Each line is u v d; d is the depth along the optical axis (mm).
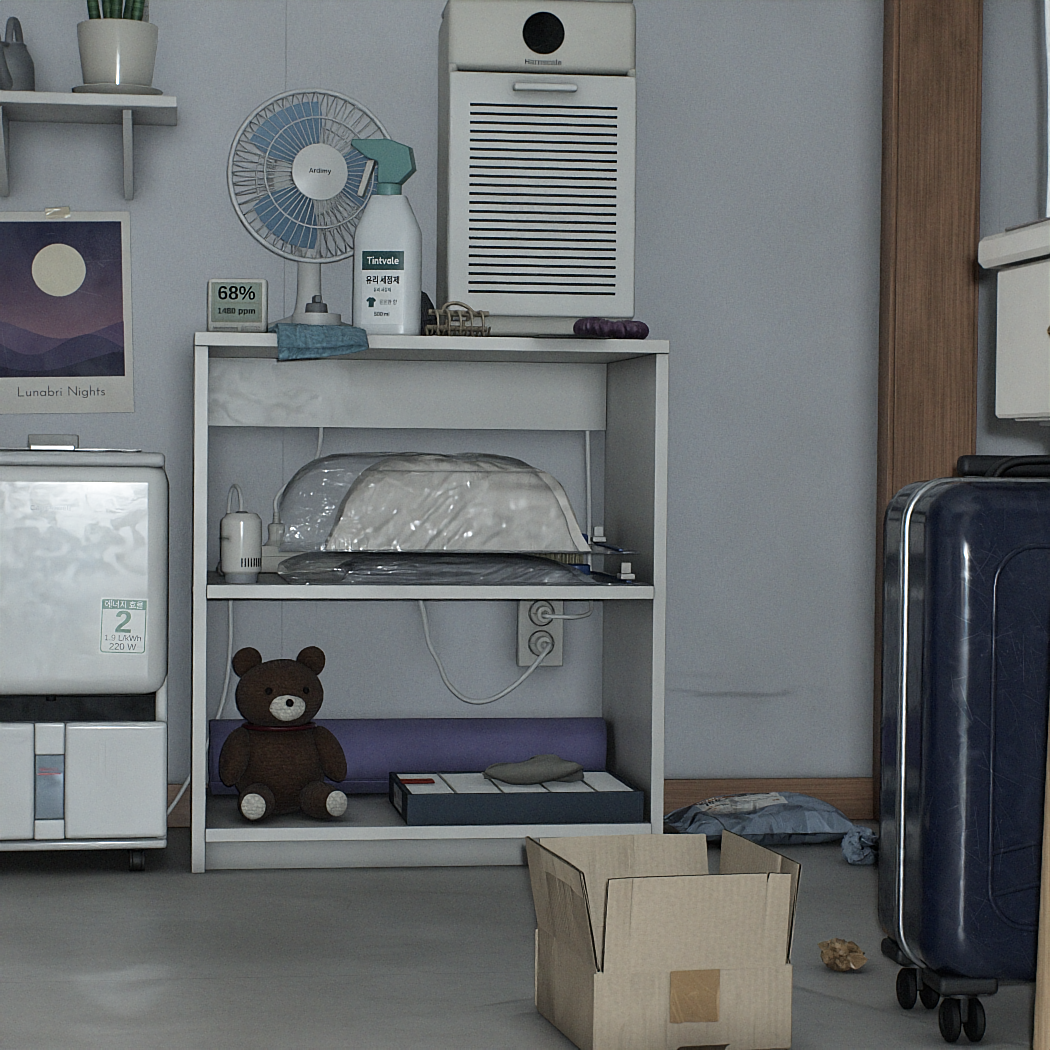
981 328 3779
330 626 3647
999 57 3769
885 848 2450
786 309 3733
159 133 3588
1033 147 3781
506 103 3413
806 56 3725
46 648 3179
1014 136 3776
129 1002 2463
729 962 2253
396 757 3529
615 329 3303
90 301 3580
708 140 3707
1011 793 2300
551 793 3297
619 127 3435
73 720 3362
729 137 3711
